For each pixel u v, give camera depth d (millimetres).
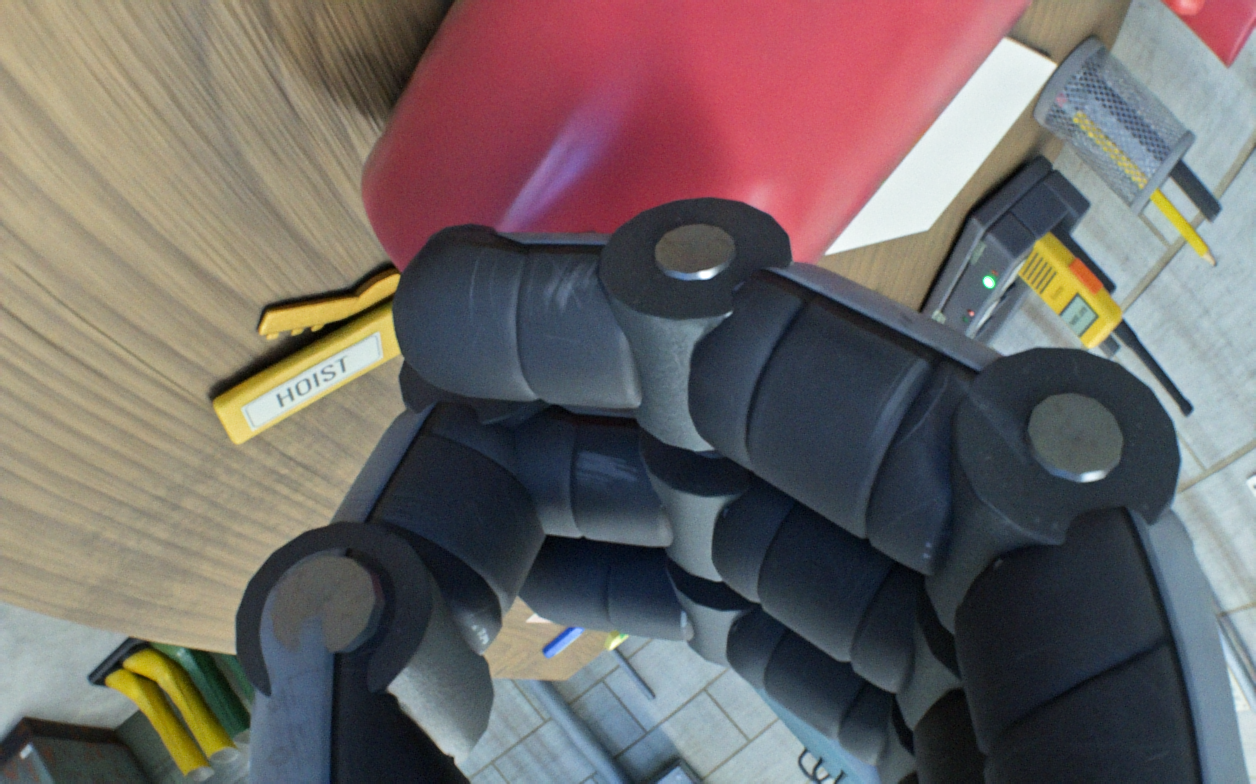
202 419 207
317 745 69
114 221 141
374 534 85
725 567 88
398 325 82
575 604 112
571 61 120
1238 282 593
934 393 60
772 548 83
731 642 104
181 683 2300
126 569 230
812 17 110
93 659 2072
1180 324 708
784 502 84
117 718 2466
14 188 115
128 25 111
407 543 84
